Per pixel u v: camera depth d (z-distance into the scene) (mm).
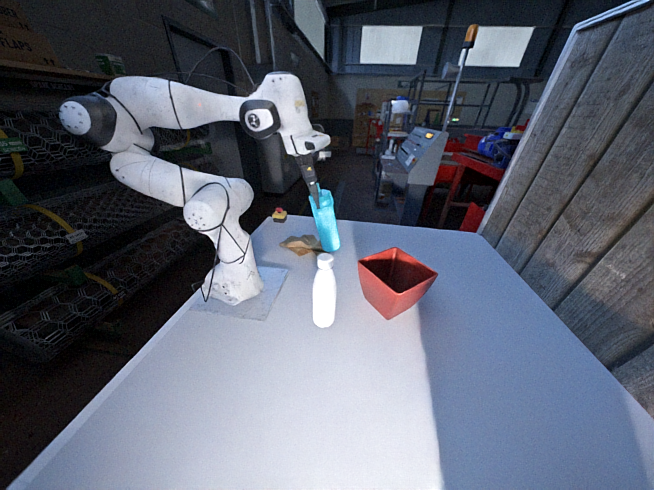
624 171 612
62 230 1056
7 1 868
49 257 1026
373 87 9699
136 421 464
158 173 555
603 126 679
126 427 454
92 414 471
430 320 723
